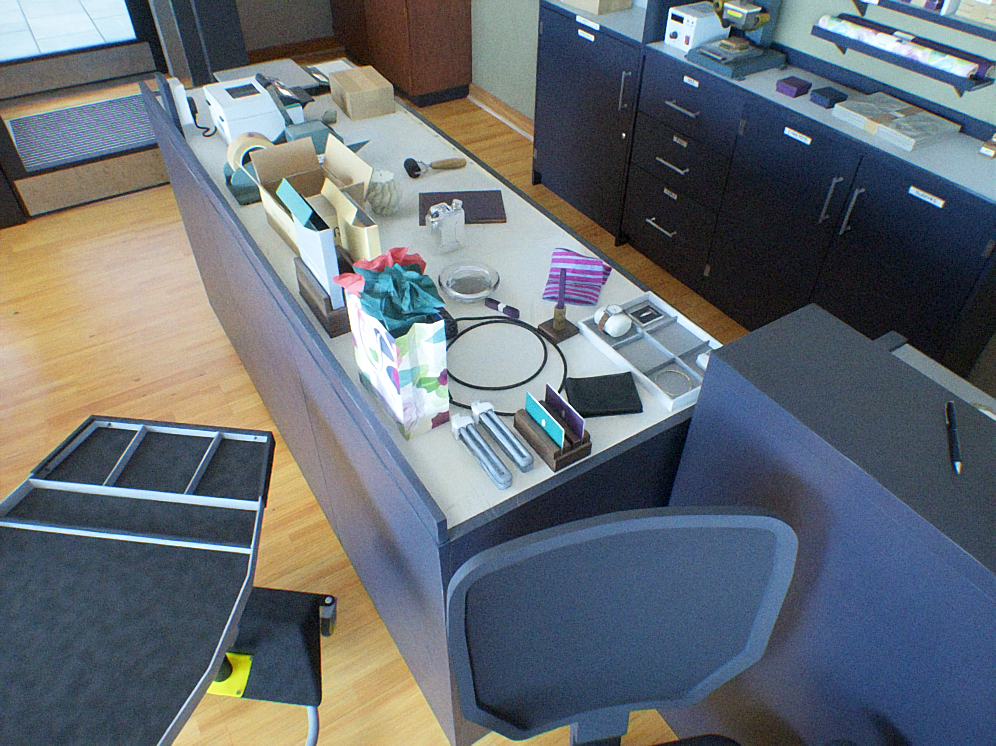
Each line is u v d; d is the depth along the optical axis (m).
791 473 1.053
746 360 1.095
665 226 2.958
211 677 1.075
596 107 3.060
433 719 1.739
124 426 1.454
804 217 2.357
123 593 1.184
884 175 2.067
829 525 1.024
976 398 1.353
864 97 2.243
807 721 1.237
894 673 1.017
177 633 1.134
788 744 1.313
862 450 0.962
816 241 2.350
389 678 1.812
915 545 0.906
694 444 1.232
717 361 1.104
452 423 1.215
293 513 2.184
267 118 1.968
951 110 2.142
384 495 1.255
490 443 1.205
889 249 2.137
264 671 1.706
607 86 2.951
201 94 2.299
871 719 1.094
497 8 3.992
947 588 0.887
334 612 1.880
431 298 1.068
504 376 1.327
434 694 1.569
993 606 0.839
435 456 1.182
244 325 2.114
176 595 1.183
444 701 1.492
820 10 2.395
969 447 0.967
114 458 1.400
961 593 0.871
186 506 1.317
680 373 1.325
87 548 1.248
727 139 2.515
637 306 1.479
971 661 0.894
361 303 1.073
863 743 1.130
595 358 1.367
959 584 0.869
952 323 2.054
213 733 1.708
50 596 1.178
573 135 3.269
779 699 1.287
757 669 1.313
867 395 1.040
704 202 2.720
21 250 3.238
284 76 2.279
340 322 1.389
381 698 1.775
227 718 1.734
